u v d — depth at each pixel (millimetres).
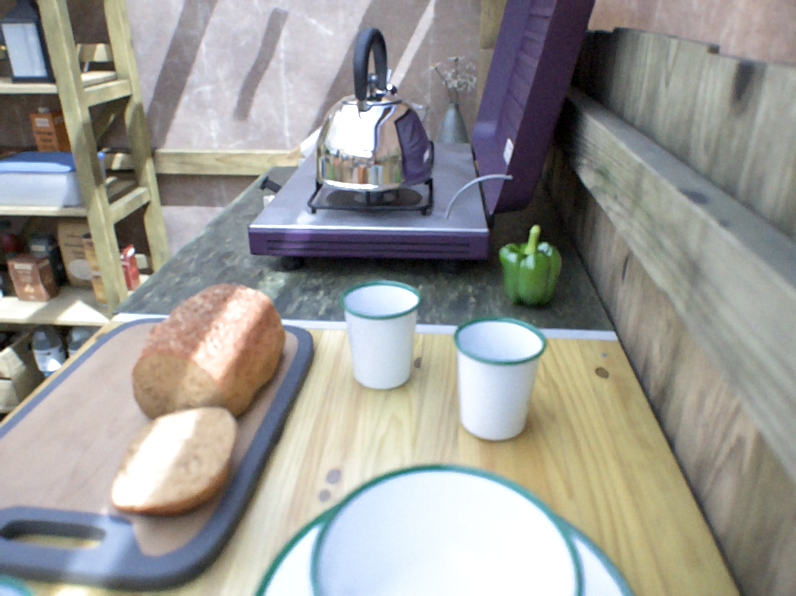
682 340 567
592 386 667
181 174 1978
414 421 613
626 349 738
